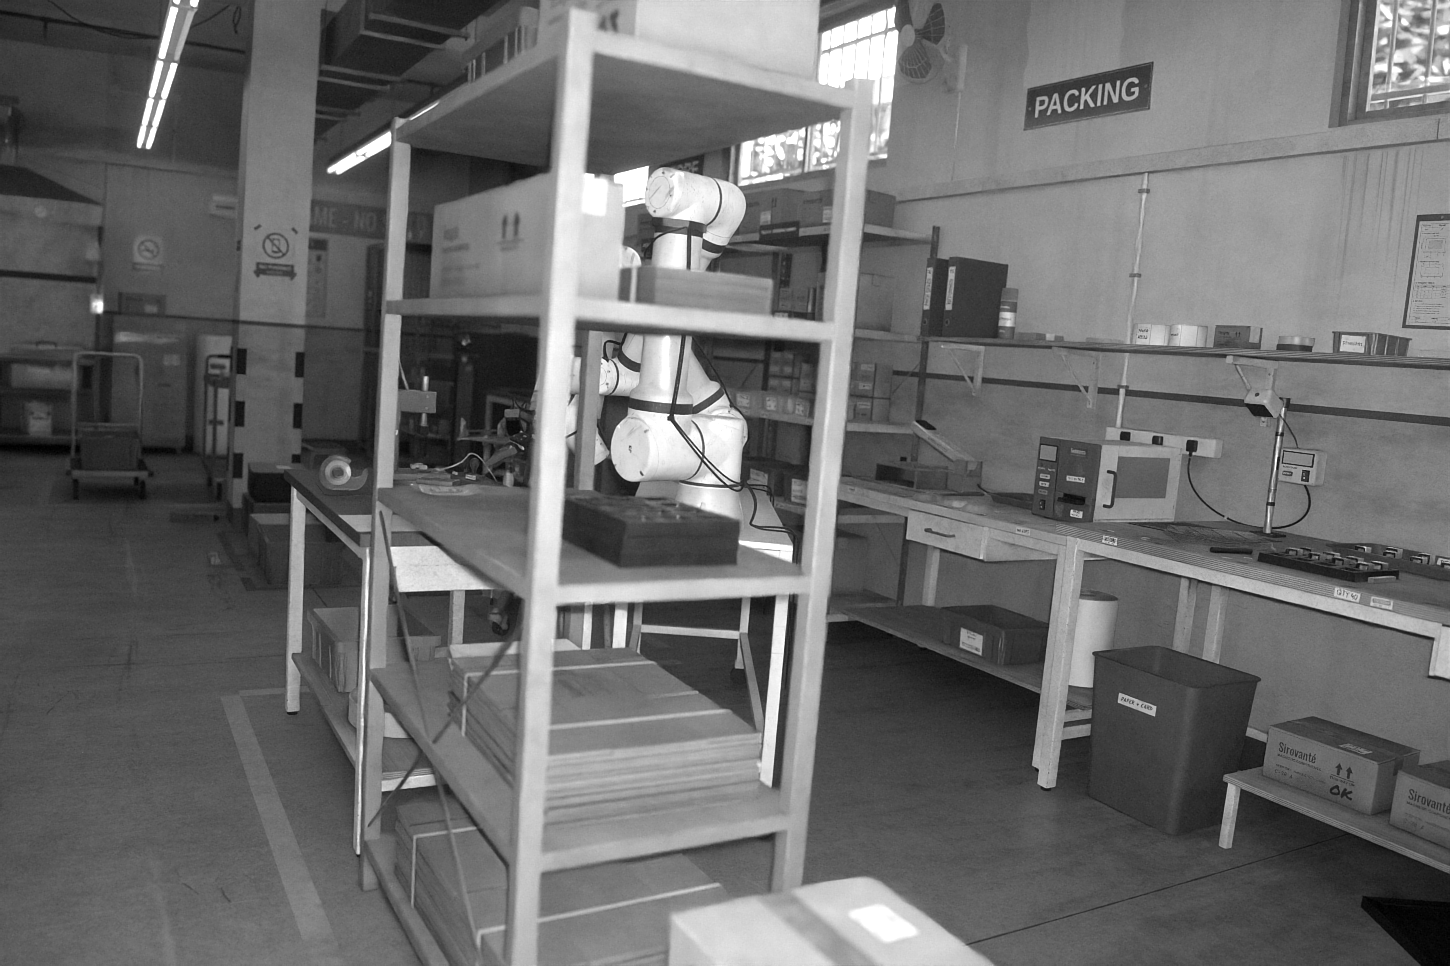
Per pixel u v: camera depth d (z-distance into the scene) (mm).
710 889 1934
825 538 1667
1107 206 4025
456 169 10784
